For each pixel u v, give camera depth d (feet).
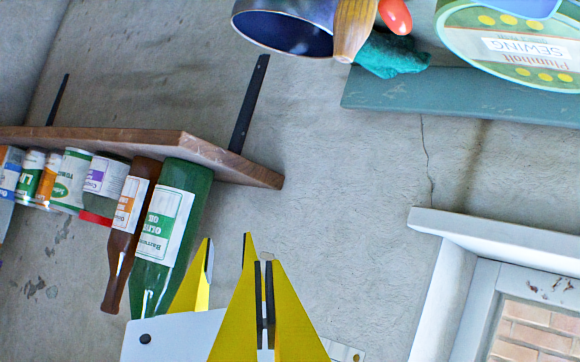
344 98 2.966
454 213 2.475
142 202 3.338
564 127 2.333
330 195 3.021
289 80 3.345
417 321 2.630
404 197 2.757
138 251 3.111
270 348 0.656
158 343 1.083
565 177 2.303
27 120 5.488
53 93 5.232
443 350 2.800
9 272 5.090
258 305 0.661
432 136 2.718
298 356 0.576
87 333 4.123
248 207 3.357
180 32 4.118
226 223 3.442
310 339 0.598
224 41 3.780
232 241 3.386
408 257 2.692
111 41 4.737
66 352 4.258
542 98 2.325
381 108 2.827
